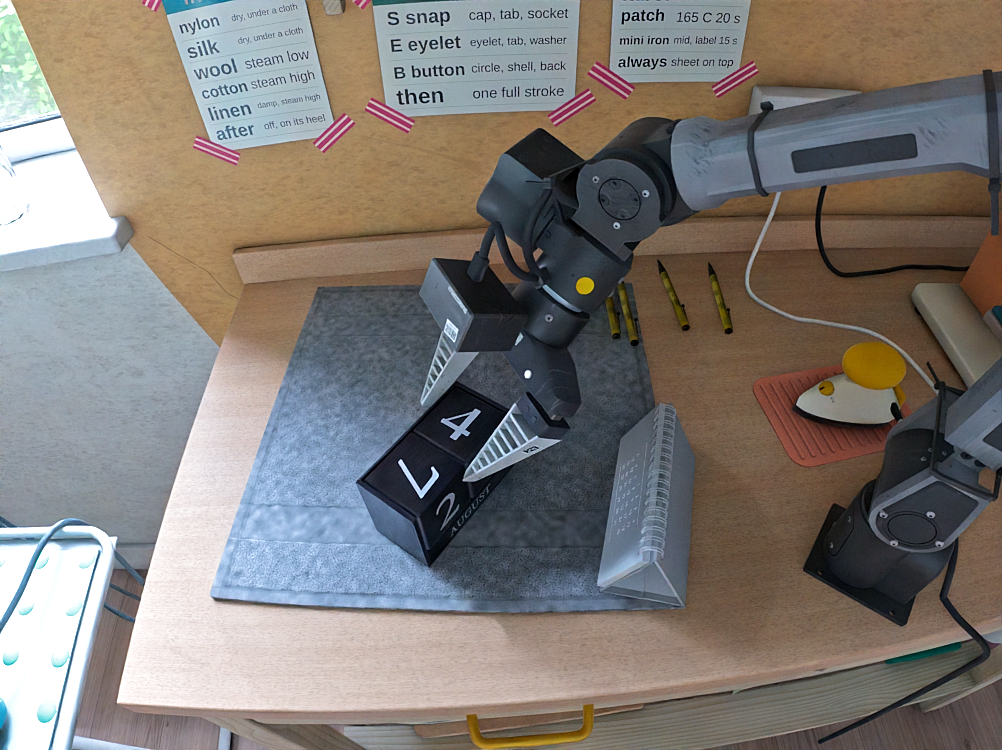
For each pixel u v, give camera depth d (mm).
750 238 784
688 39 594
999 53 605
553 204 379
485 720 969
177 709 412
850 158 271
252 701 418
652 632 459
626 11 569
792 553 501
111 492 1141
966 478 340
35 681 407
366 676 436
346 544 509
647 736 957
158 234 711
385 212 728
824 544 496
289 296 748
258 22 540
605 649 450
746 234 778
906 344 676
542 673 438
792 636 451
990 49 602
